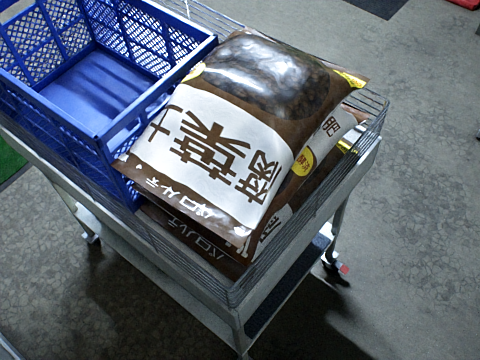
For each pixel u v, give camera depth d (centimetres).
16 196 221.9
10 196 222.0
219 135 92.4
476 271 193.3
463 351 177.1
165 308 190.6
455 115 236.4
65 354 182.7
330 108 96.3
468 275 192.6
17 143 131.3
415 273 193.9
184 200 93.1
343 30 272.5
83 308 192.0
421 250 199.1
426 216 207.4
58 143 114.0
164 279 163.6
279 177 89.5
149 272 165.2
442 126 233.1
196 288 107.2
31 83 135.7
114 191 114.3
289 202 108.0
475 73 250.7
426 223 205.7
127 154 100.0
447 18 274.2
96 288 196.3
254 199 89.4
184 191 93.6
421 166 221.3
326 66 99.7
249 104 90.3
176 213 101.9
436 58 257.6
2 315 191.9
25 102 108.3
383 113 117.5
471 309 185.3
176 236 110.9
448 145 226.9
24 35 281.8
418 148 226.7
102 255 204.1
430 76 250.9
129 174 97.1
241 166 90.9
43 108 99.1
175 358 180.2
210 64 97.3
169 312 189.7
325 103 94.2
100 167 106.8
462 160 222.1
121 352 182.2
